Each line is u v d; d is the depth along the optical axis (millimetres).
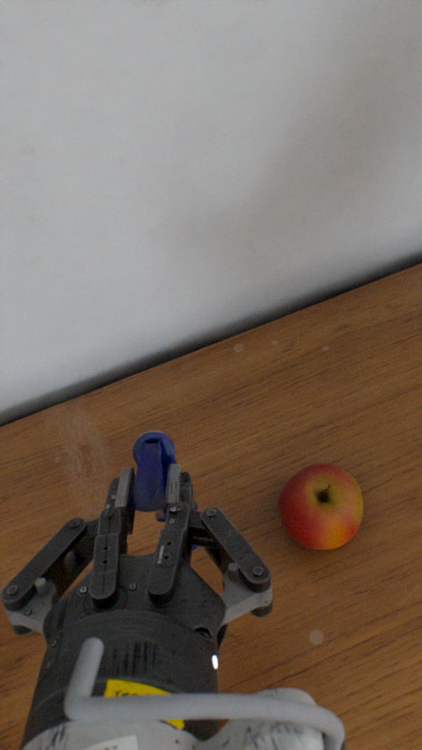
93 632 236
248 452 513
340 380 540
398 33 429
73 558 331
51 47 357
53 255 469
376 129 486
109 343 567
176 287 542
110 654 226
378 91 460
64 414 565
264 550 464
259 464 506
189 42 383
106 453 534
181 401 553
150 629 237
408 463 486
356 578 442
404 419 509
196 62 394
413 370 535
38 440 552
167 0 360
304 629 428
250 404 540
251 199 496
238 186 481
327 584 443
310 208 526
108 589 276
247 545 302
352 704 398
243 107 430
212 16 376
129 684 216
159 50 380
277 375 553
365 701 398
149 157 434
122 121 407
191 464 515
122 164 431
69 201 438
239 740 196
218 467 510
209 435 529
